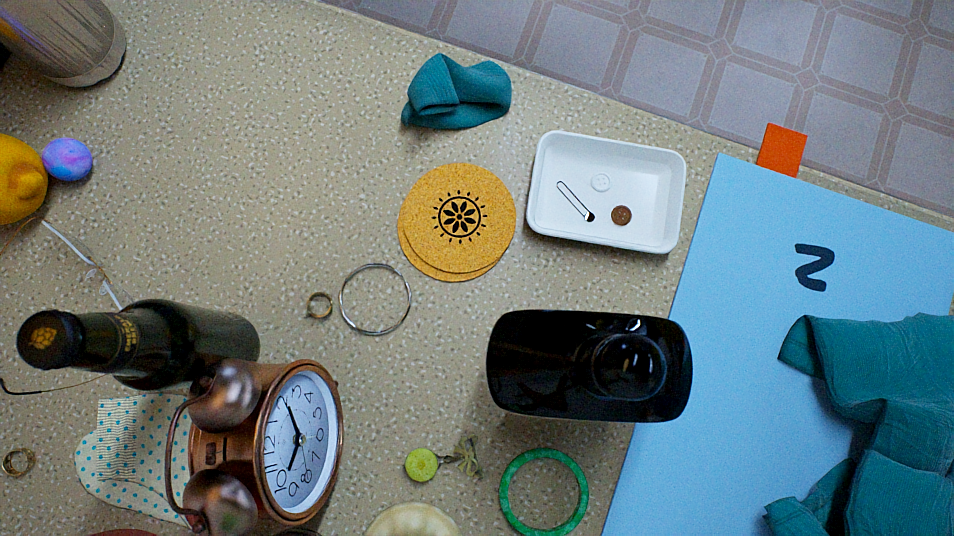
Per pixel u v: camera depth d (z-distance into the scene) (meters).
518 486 0.499
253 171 0.535
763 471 0.498
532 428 0.506
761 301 0.519
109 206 0.529
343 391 0.509
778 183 0.535
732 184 0.534
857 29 1.534
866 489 0.441
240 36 0.554
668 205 0.523
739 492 0.495
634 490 0.494
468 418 0.507
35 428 0.501
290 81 0.548
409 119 0.524
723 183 0.534
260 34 0.554
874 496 0.438
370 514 0.495
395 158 0.538
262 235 0.527
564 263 0.527
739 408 0.505
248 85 0.547
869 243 0.528
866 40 1.530
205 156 0.537
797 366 0.506
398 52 0.553
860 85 1.512
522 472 0.501
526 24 1.525
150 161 0.536
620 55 1.516
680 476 0.496
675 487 0.495
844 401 0.479
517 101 0.547
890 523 0.432
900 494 0.433
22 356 0.282
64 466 0.497
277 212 0.530
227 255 0.524
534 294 0.522
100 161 0.535
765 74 1.513
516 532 0.494
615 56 1.515
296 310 0.518
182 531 0.491
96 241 0.525
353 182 0.535
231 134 0.540
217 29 0.554
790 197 0.533
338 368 0.511
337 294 0.520
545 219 0.528
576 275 0.525
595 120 0.546
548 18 1.528
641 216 0.529
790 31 1.531
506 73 0.531
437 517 0.485
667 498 0.493
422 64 0.552
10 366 0.508
